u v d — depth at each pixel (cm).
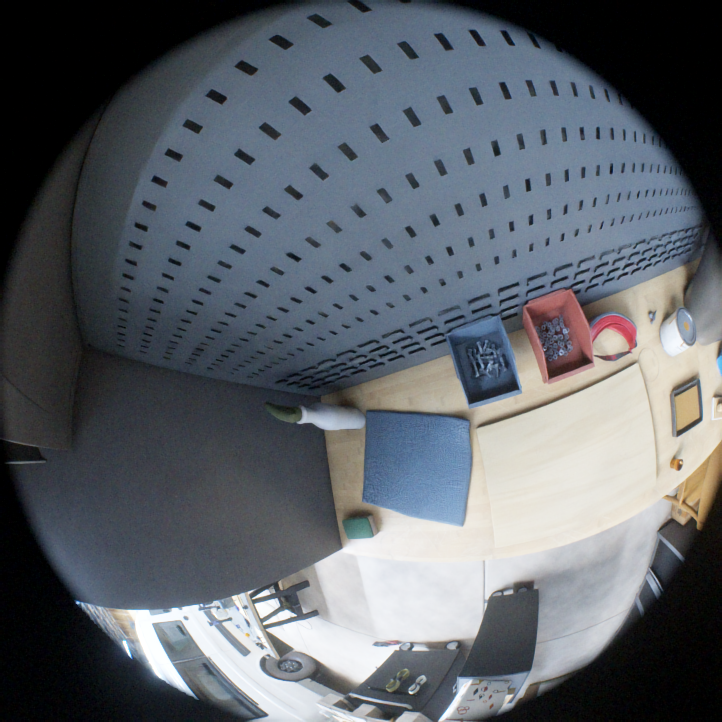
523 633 33.8
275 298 25.7
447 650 66.4
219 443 42.4
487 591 89.1
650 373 23.1
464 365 44.8
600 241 17.5
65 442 11.1
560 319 34.1
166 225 12.1
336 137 10.0
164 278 17.3
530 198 14.4
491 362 40.0
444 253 22.5
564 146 7.6
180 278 18.2
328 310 30.2
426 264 24.0
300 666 106.5
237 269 19.9
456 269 25.2
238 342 33.6
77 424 15.9
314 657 128.9
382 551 51.3
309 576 169.7
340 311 30.9
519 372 44.1
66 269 7.2
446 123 9.0
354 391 68.2
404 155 11.8
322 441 69.7
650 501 14.8
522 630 36.3
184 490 31.5
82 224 5.7
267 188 12.8
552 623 43.8
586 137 5.3
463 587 99.4
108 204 6.6
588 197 11.8
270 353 39.5
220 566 29.1
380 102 7.6
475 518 41.7
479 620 79.9
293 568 42.5
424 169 13.0
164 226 12.0
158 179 11.6
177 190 9.8
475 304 32.3
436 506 47.2
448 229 19.2
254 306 26.2
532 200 14.6
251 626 98.4
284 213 15.4
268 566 37.8
